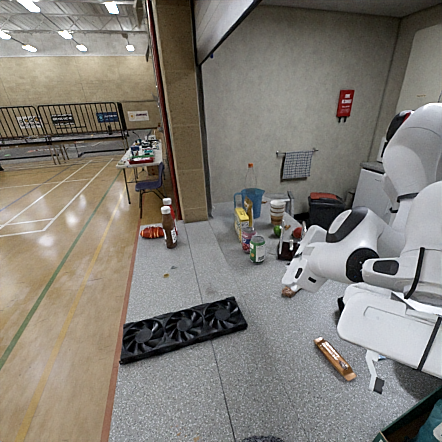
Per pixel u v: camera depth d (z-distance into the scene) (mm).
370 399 514
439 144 489
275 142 2776
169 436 466
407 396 515
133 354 607
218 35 658
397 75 2655
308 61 2459
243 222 1086
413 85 2214
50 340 1696
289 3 2109
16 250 2870
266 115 2603
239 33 2182
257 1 409
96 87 19432
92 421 1231
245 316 741
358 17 2387
